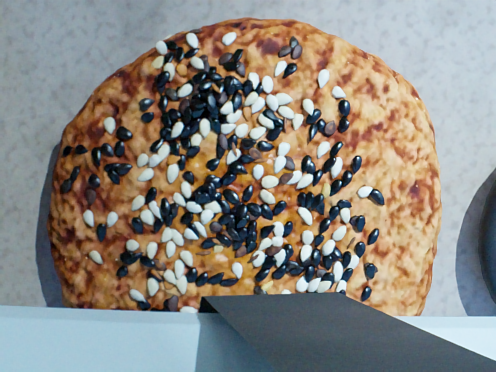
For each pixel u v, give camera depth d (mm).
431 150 183
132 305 169
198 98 165
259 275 172
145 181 167
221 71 168
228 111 167
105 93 166
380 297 180
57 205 167
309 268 174
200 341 72
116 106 167
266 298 81
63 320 73
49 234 170
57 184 167
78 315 75
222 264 171
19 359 65
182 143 166
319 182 173
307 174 172
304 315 71
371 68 177
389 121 178
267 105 170
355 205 176
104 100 167
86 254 168
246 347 72
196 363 69
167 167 167
